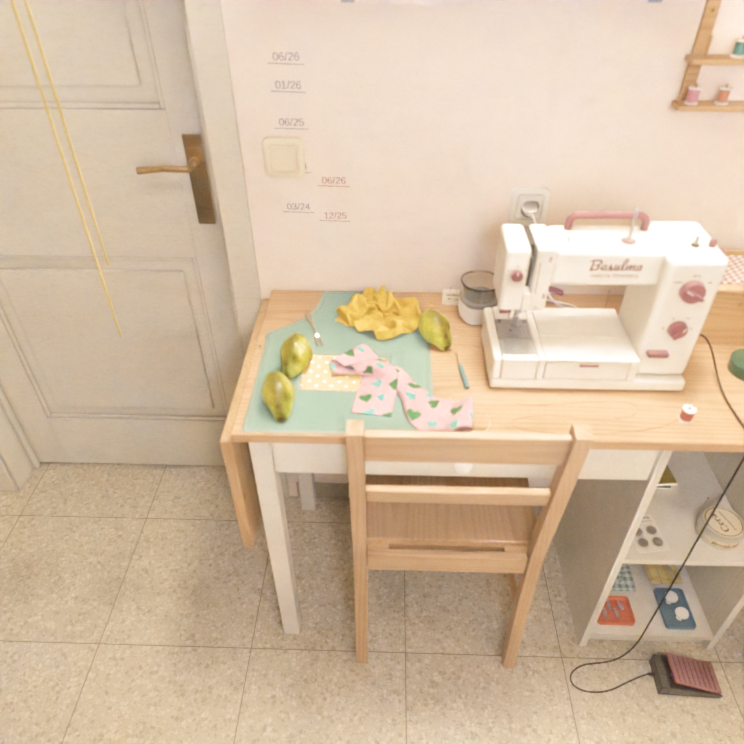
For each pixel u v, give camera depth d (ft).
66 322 5.657
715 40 3.692
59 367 6.006
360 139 4.134
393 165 4.240
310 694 4.993
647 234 3.587
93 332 5.720
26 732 4.787
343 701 4.950
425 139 4.121
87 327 5.686
